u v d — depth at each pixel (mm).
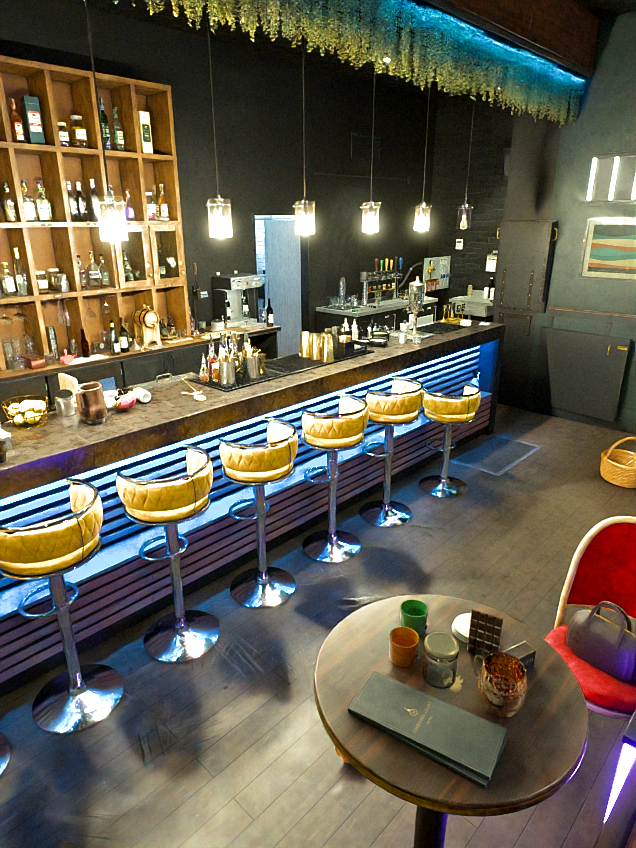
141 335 5171
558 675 1241
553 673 1247
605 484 4461
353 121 6938
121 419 2759
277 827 1962
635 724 1344
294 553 3562
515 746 1075
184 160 5426
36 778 2137
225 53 5472
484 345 5257
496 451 5084
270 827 1962
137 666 2669
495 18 3689
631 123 4856
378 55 3250
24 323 4666
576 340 5570
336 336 3893
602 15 4742
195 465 2680
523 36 3987
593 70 4945
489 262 8108
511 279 5883
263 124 5987
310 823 1975
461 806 973
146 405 2963
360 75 6713
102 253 4846
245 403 3067
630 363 5347
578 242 5391
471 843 1909
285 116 6171
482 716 1140
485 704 1135
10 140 4009
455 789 995
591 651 2024
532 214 5618
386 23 3109
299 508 3667
